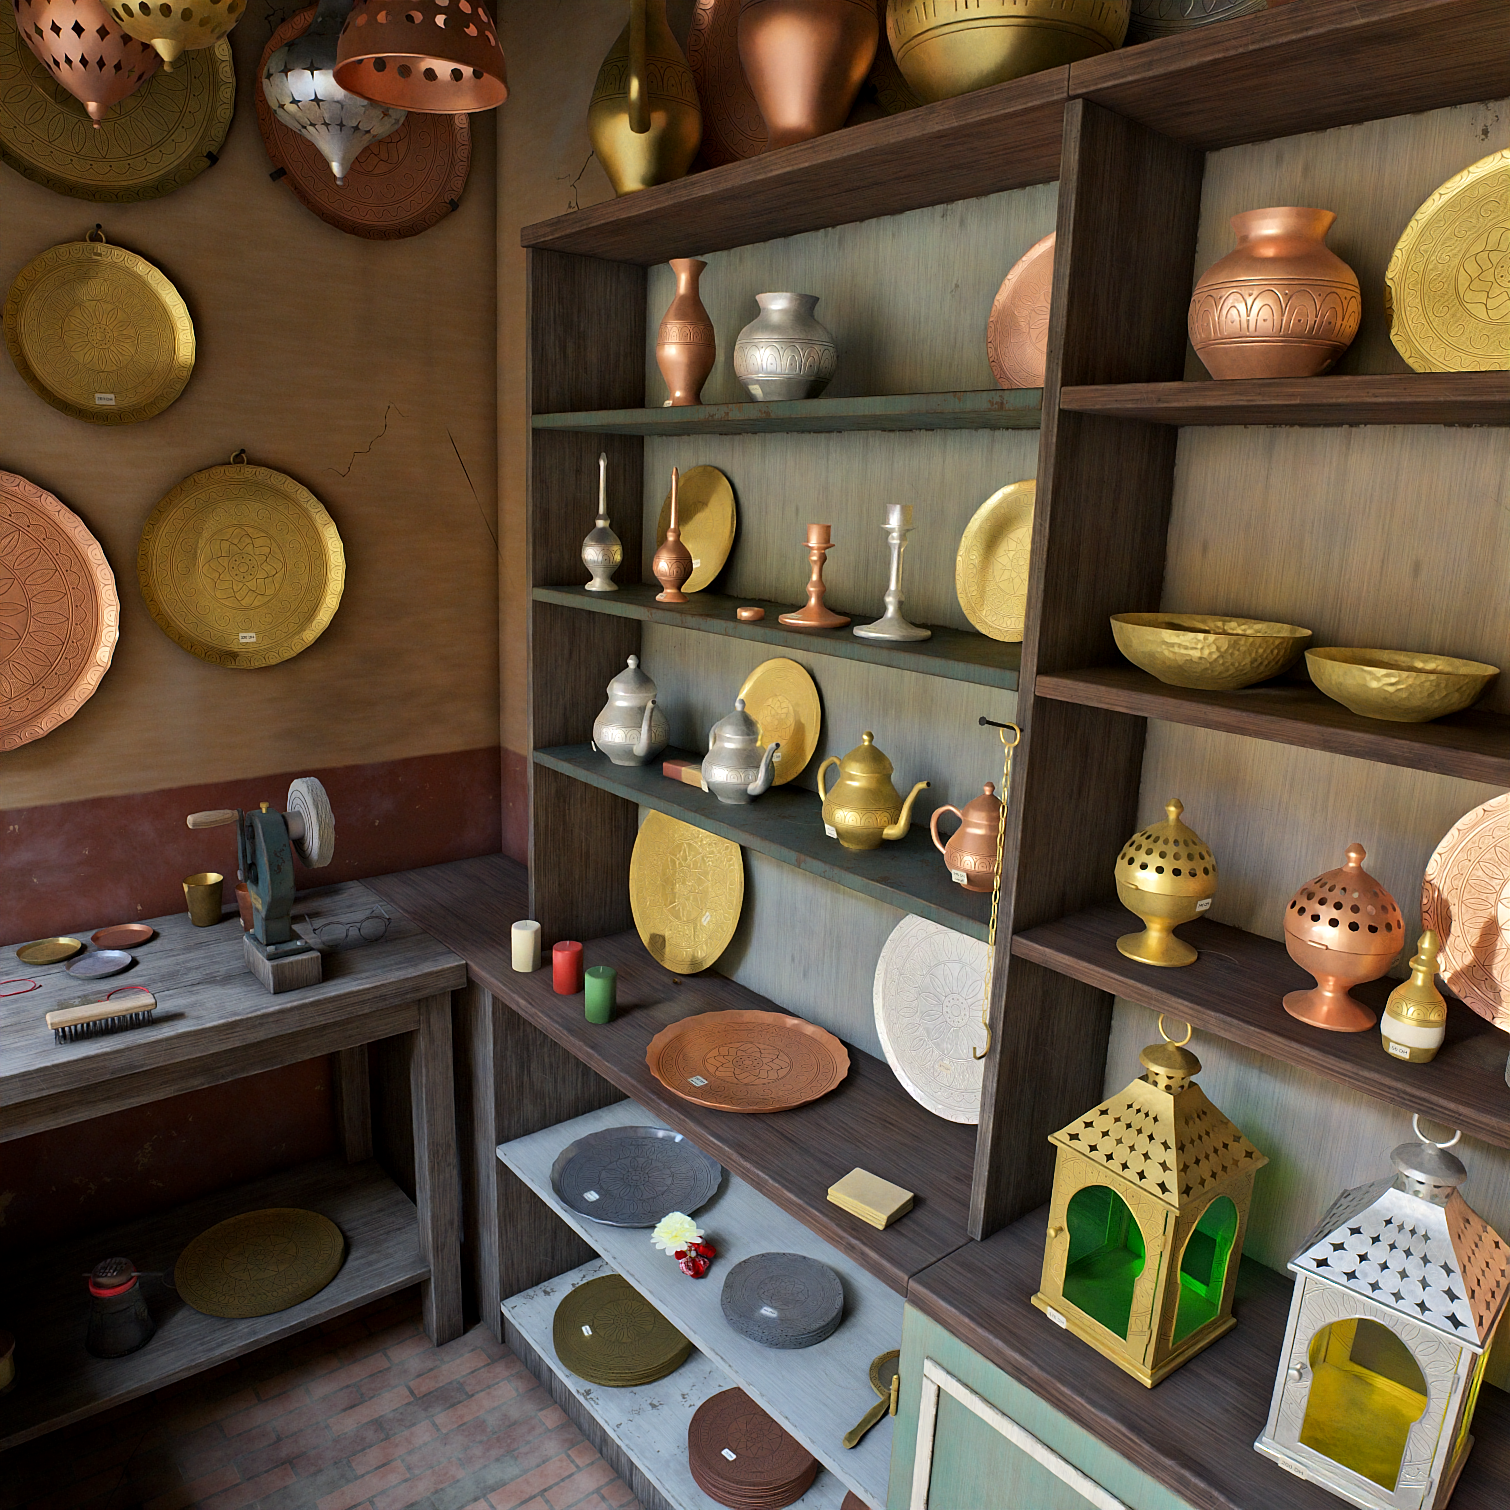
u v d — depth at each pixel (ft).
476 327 7.636
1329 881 3.283
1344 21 2.733
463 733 8.170
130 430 6.420
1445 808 3.483
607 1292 7.001
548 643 6.376
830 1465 4.632
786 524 5.675
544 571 6.271
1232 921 4.083
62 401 6.135
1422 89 3.107
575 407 6.195
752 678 5.967
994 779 4.854
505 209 7.469
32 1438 5.557
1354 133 3.439
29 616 6.251
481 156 7.418
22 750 6.377
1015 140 3.807
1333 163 3.500
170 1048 5.573
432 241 7.326
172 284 6.334
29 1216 6.856
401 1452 6.256
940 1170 4.685
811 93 4.519
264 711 7.229
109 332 6.229
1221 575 3.966
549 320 5.994
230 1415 6.438
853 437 5.253
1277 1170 4.048
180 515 6.660
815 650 4.548
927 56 3.785
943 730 5.042
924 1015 5.200
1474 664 3.230
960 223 4.642
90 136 5.972
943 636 4.660
